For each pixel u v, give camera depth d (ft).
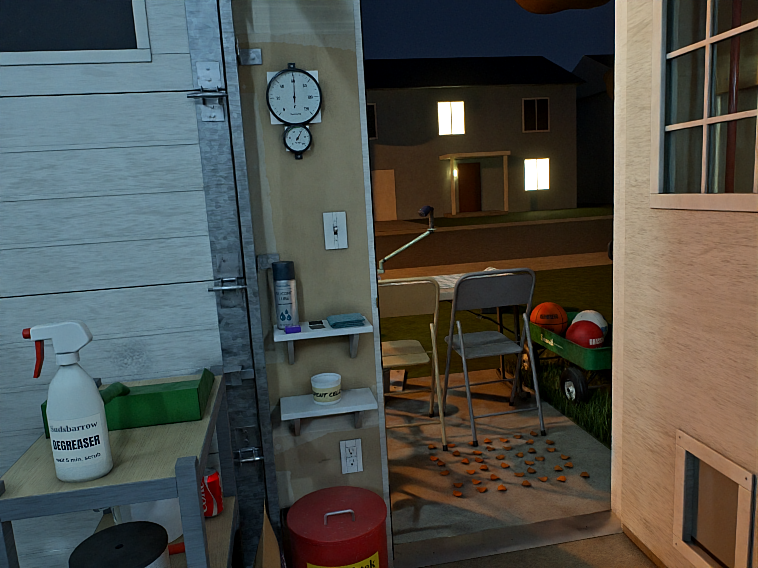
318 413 5.649
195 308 5.607
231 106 5.165
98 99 5.176
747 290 4.740
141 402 4.070
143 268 5.465
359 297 6.049
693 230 5.328
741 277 4.793
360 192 5.883
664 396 5.969
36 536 5.673
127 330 5.527
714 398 5.231
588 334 10.793
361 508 5.641
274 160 5.687
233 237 5.561
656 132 5.705
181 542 4.416
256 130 5.614
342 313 6.043
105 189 5.301
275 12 5.481
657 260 5.901
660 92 5.604
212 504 5.023
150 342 5.582
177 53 5.239
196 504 3.374
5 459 5.515
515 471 8.720
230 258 5.578
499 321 12.279
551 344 11.631
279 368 6.014
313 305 5.976
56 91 5.107
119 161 5.285
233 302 5.644
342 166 5.812
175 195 5.416
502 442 9.723
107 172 5.282
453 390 12.339
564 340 11.042
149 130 5.290
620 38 6.496
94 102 5.174
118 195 5.328
